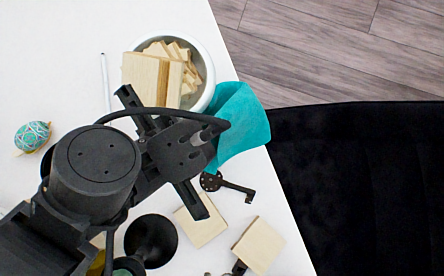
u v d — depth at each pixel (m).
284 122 0.936
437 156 0.690
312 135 0.947
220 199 0.647
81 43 0.658
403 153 0.773
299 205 0.955
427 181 0.724
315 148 0.952
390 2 1.446
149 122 0.388
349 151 0.918
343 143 0.927
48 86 0.652
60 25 0.662
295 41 1.430
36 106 0.650
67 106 0.651
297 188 0.958
